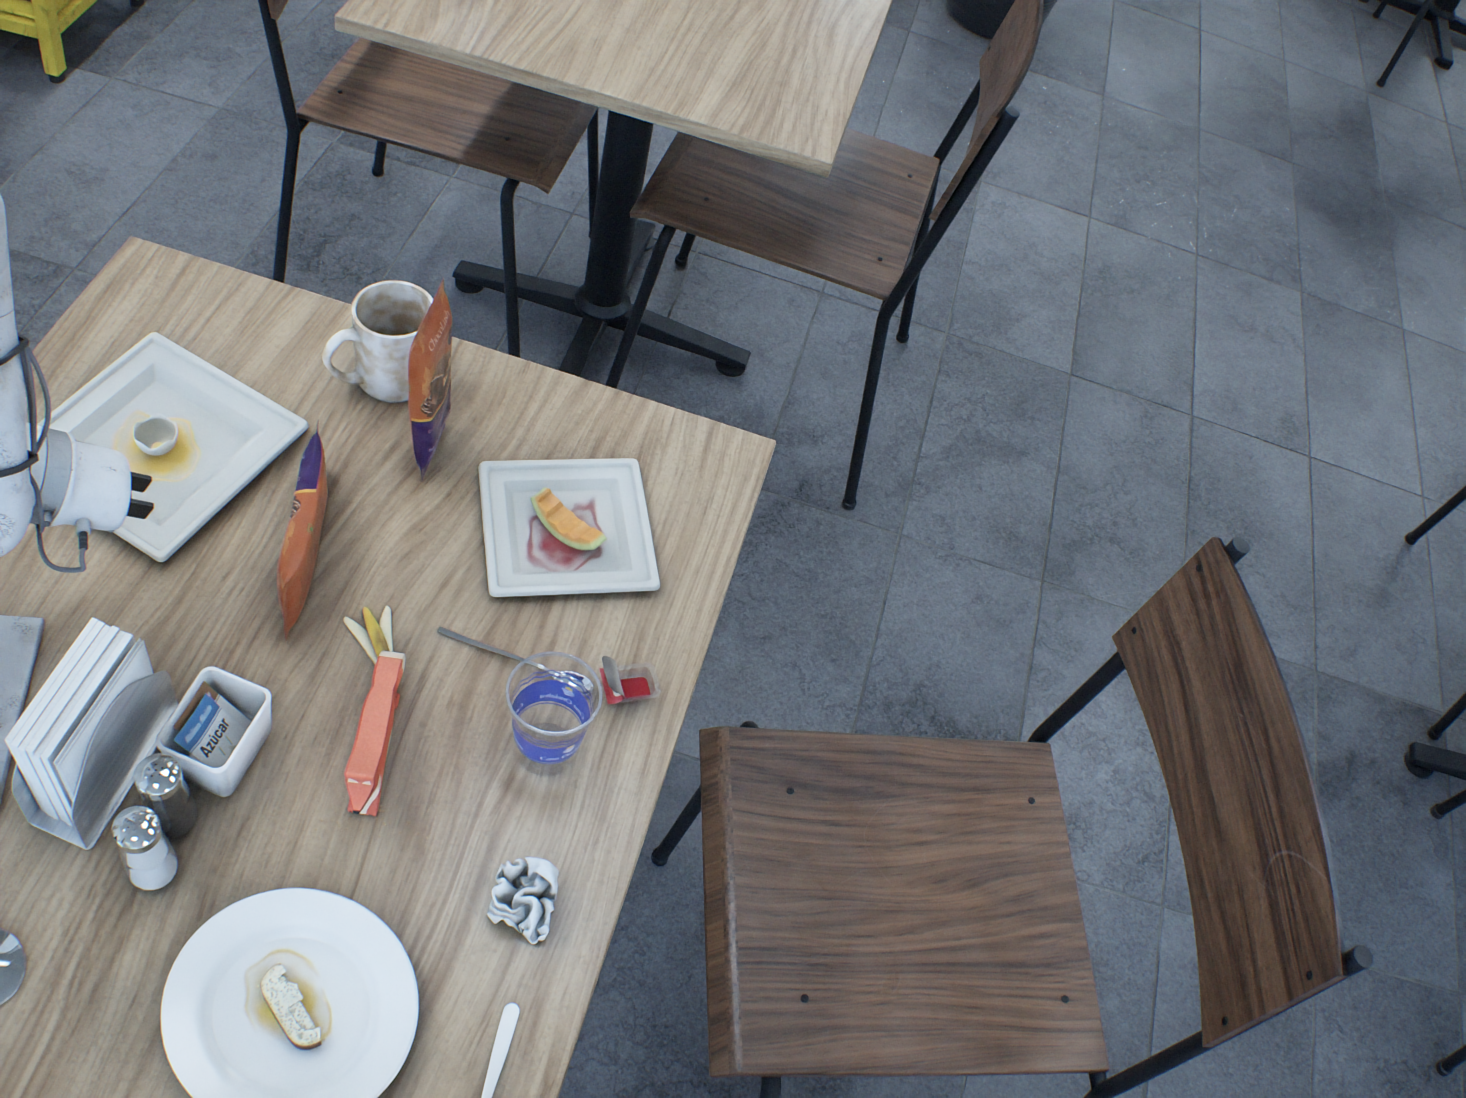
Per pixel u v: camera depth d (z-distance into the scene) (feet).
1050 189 10.190
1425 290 10.434
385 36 5.786
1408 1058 6.349
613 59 5.914
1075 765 7.065
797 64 6.159
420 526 4.197
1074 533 8.068
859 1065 4.415
